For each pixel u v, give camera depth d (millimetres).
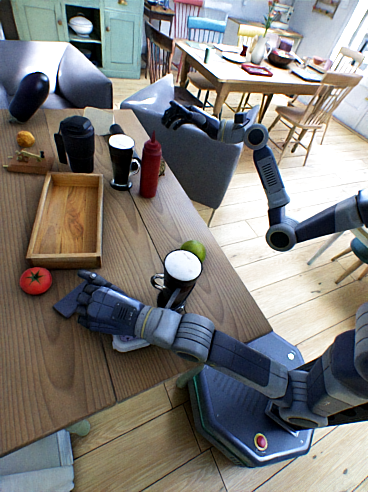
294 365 1098
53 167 816
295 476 1054
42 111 1022
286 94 2338
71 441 990
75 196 737
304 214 2247
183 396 1162
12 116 900
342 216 642
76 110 1079
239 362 451
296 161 2866
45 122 975
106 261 629
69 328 511
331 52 3701
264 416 951
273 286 1667
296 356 1126
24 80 881
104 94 1530
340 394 391
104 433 1025
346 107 3906
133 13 2979
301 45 4095
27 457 569
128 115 1140
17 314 509
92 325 443
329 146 3316
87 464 958
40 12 2668
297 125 2389
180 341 426
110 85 1496
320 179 2707
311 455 1111
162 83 1644
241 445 882
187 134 1322
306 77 2248
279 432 927
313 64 2590
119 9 2903
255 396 989
